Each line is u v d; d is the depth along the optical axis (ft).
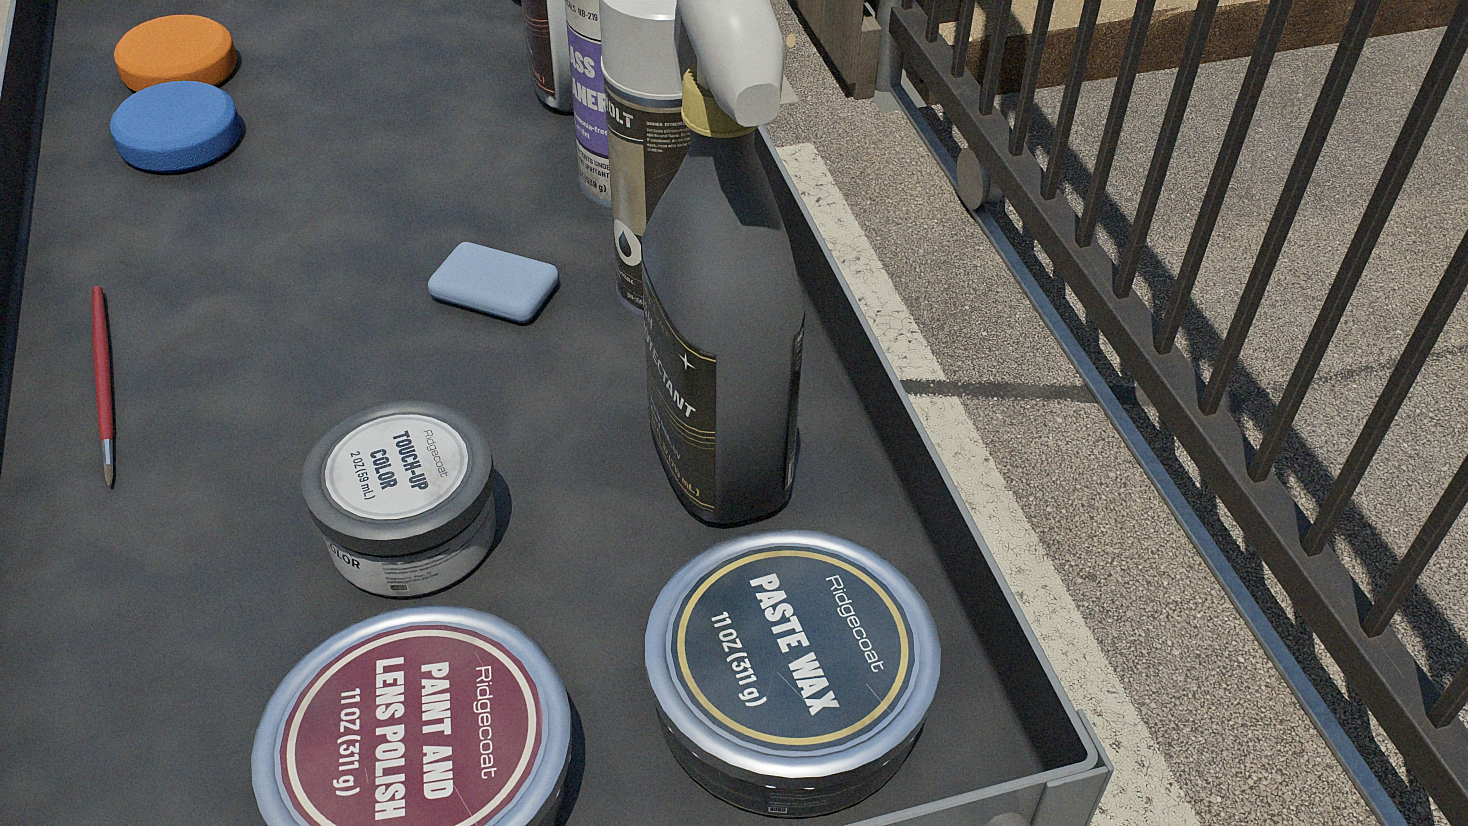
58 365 2.418
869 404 2.333
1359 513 5.689
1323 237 7.009
